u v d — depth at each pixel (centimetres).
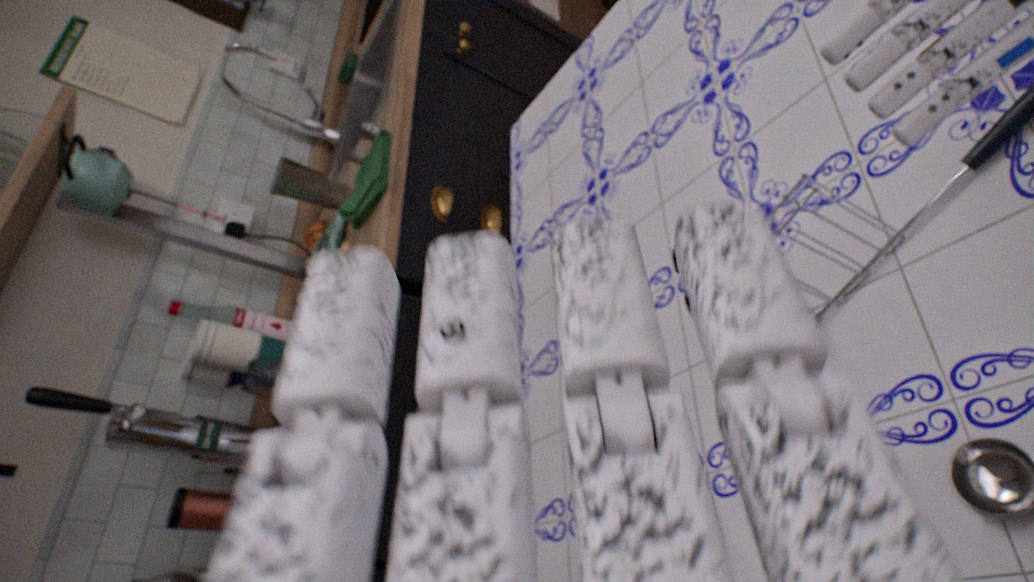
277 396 8.3
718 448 57.9
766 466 6.6
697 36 78.7
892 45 32.5
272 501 7.0
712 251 8.8
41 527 120.2
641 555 6.0
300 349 8.6
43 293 138.1
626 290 8.6
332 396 8.1
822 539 5.9
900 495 6.1
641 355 7.8
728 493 55.6
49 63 161.5
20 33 161.9
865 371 48.2
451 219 134.9
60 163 146.5
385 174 126.9
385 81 155.6
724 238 9.0
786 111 62.5
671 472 6.6
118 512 127.3
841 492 6.2
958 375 42.7
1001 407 40.1
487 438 7.2
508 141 158.8
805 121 60.1
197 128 177.6
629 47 92.1
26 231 137.4
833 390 7.3
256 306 163.5
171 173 167.8
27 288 136.9
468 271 9.2
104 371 137.9
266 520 6.9
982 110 46.3
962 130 47.1
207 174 172.8
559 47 197.0
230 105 187.4
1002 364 40.7
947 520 40.8
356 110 196.0
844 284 51.8
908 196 49.3
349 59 205.6
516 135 118.6
